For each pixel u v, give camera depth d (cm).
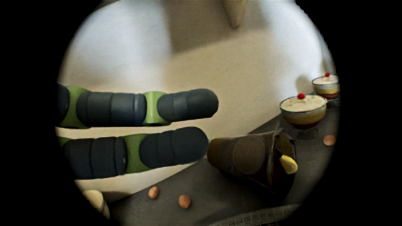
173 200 22.7
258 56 33.1
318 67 42.7
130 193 27.6
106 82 23.4
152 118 5.3
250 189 19.4
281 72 36.4
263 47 33.3
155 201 23.7
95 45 21.8
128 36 23.5
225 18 29.0
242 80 32.5
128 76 24.6
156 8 24.2
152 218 20.0
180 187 25.4
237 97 32.7
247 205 17.1
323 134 22.8
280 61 35.8
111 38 22.6
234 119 33.3
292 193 15.7
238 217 10.3
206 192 22.1
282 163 16.1
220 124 32.3
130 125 5.3
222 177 24.1
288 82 37.9
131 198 26.4
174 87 27.6
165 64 26.4
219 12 28.3
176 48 26.6
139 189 28.1
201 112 5.1
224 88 31.3
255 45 32.4
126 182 27.0
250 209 16.3
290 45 36.4
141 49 24.6
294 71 38.2
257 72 33.7
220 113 31.9
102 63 22.7
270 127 33.6
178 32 26.3
